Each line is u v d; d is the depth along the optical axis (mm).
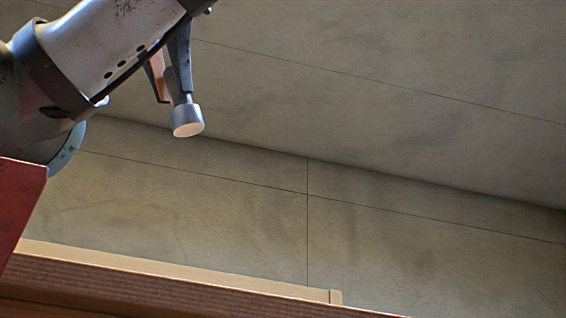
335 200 4150
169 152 3999
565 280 4344
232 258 3875
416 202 4278
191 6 904
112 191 3841
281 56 3669
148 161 3950
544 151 4143
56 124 936
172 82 1050
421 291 4083
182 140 4044
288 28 3543
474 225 4321
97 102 930
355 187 4212
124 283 1070
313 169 4185
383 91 3830
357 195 4196
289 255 3962
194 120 1032
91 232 3736
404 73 3740
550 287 4301
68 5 3461
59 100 918
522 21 3497
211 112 3953
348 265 4028
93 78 931
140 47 932
